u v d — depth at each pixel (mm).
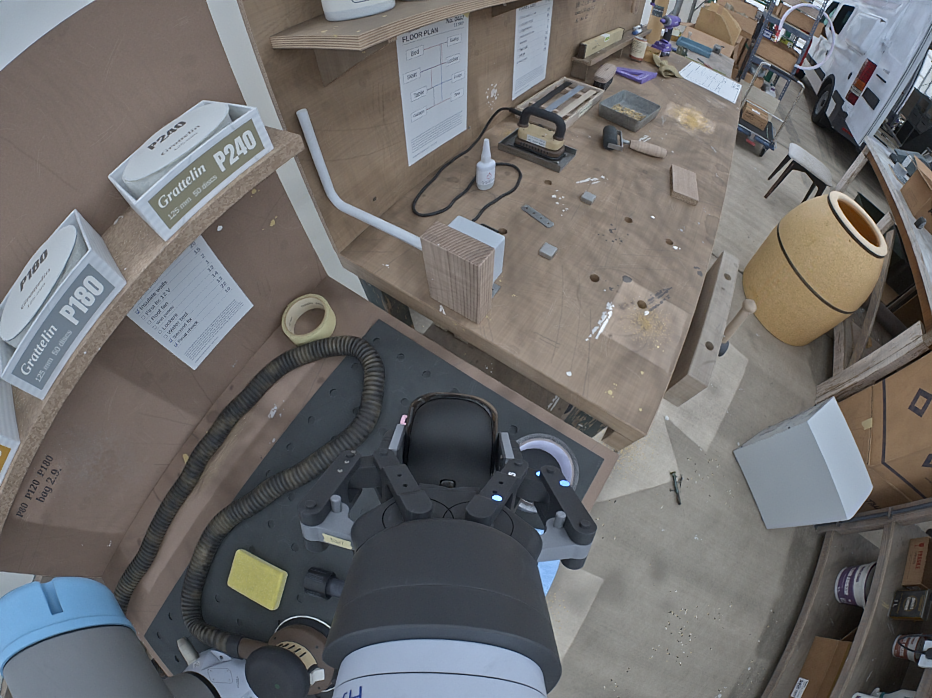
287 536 456
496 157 800
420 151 691
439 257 494
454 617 76
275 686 263
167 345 413
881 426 862
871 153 1411
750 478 1250
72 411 291
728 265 663
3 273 159
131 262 234
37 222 179
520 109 863
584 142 844
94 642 50
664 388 541
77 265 172
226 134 239
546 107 885
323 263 1149
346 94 455
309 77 384
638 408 527
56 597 52
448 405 223
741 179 2264
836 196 1112
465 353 1026
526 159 796
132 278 225
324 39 272
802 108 3505
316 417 540
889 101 1416
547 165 776
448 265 497
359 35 254
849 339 1385
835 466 841
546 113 702
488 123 797
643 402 531
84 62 140
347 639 74
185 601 363
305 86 388
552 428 535
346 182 573
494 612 80
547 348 572
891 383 878
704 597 1082
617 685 948
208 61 258
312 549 142
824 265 1164
